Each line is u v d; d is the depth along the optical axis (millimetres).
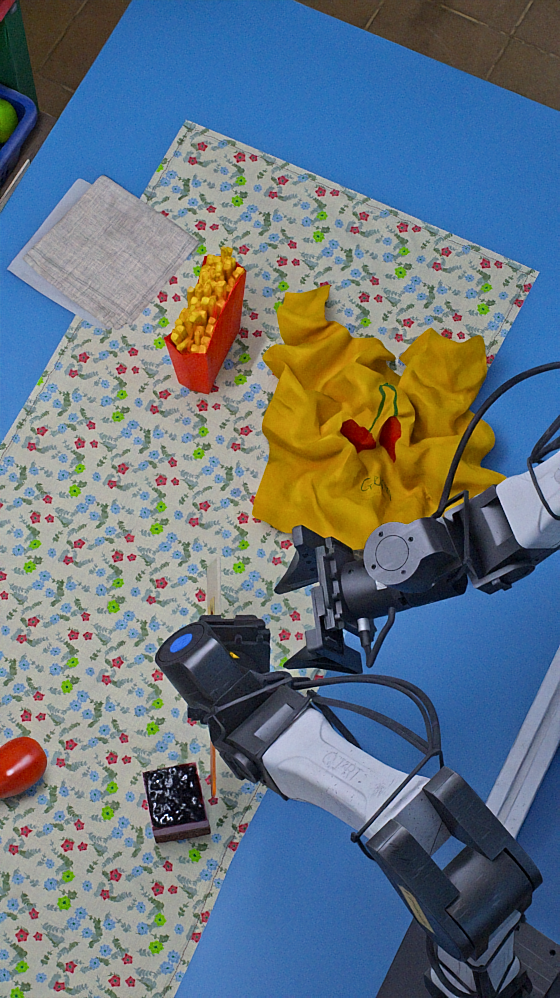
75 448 2417
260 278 2497
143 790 2273
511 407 2438
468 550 2052
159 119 2576
